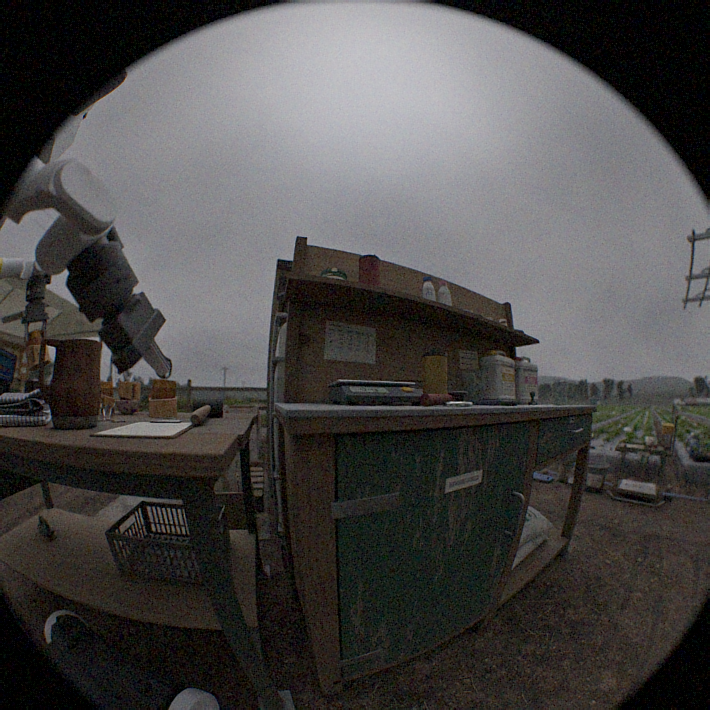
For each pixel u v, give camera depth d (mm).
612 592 403
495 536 492
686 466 677
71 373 223
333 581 334
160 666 246
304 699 303
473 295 1165
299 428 298
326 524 331
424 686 345
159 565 460
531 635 426
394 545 375
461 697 273
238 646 244
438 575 421
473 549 460
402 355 982
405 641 399
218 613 240
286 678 373
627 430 2580
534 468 556
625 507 980
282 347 922
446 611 444
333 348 870
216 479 326
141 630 346
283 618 649
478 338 1167
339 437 338
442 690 317
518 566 733
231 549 745
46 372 35178
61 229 69
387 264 959
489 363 1016
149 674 147
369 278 771
